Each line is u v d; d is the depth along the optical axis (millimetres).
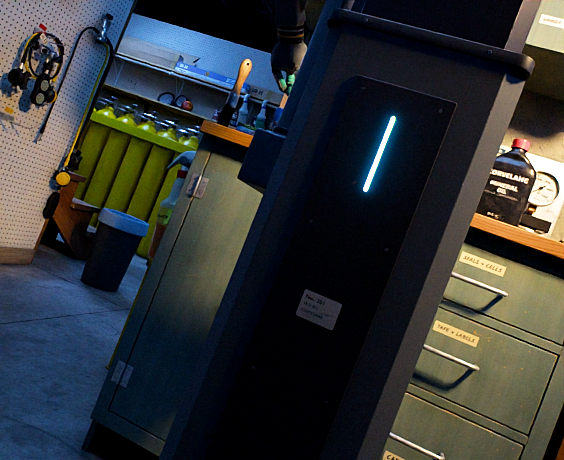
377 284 549
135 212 4786
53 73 2541
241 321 585
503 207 1157
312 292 566
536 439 1019
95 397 1577
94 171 5060
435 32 566
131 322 1257
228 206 1231
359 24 589
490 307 1066
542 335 1037
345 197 569
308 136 590
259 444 561
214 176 1248
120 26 2873
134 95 5295
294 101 748
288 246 579
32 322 2000
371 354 544
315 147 587
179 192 1397
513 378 1041
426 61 566
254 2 6162
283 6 1036
